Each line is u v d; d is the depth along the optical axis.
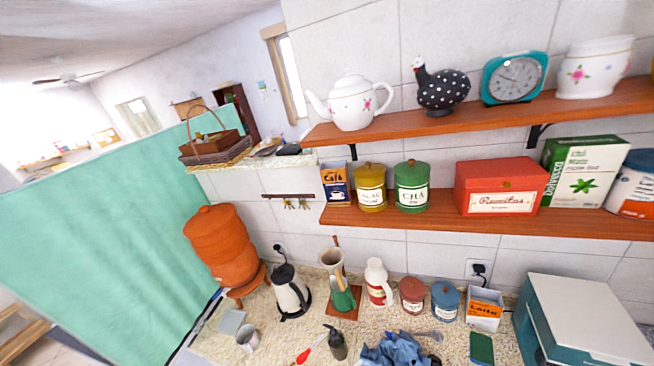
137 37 3.425
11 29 2.137
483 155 0.635
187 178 1.174
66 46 2.980
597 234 0.475
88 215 0.798
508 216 0.563
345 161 0.730
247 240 1.047
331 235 1.024
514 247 0.757
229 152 0.934
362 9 0.549
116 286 0.867
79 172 0.784
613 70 0.385
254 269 1.086
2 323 2.273
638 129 0.502
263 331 1.025
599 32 0.446
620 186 0.478
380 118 0.627
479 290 0.815
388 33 0.557
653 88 0.394
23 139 5.098
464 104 0.560
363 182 0.653
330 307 1.031
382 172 0.644
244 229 1.039
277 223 1.106
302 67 0.669
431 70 0.569
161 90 5.433
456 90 0.481
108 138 6.544
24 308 2.405
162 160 1.054
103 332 0.822
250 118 4.856
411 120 0.551
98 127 6.348
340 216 0.723
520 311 0.749
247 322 1.082
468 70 0.545
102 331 0.819
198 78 4.908
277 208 1.046
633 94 0.393
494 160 0.582
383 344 0.848
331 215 0.739
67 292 0.740
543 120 0.418
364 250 1.006
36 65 3.430
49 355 2.239
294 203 0.991
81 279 0.778
